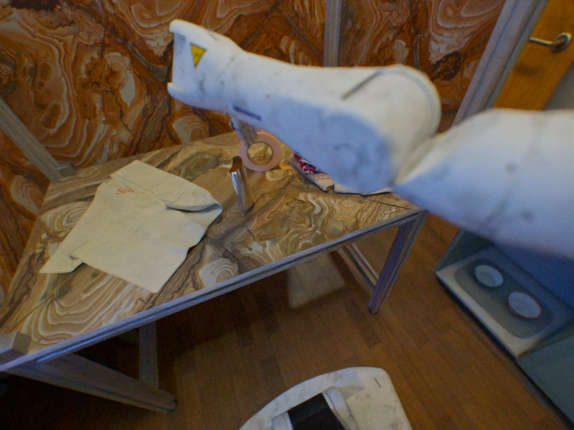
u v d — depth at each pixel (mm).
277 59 904
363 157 216
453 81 573
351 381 790
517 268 1320
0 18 605
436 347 1169
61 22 647
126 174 845
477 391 1050
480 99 496
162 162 892
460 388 1059
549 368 922
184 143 974
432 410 1015
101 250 626
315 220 669
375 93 209
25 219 686
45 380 564
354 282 1413
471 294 1229
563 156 142
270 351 1192
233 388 1098
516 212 159
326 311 1309
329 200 719
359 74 235
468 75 540
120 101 806
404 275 1428
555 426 964
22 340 474
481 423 980
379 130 191
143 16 698
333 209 693
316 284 1416
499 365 1109
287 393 806
